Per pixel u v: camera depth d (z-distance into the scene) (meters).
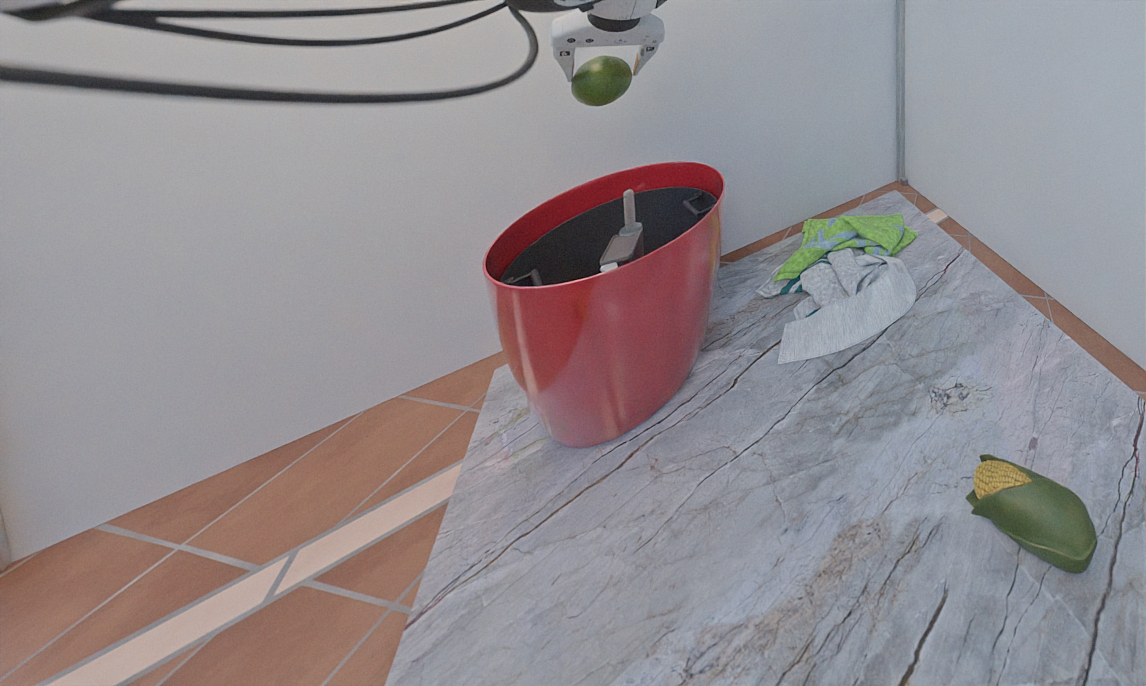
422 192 0.589
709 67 0.832
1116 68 0.640
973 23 0.908
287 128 0.512
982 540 0.438
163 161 0.461
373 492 0.479
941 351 0.655
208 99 0.133
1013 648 0.369
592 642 0.372
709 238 0.595
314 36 0.521
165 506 0.466
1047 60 0.748
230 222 0.491
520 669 0.357
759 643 0.371
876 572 0.415
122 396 0.454
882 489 0.481
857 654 0.365
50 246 0.424
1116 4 0.635
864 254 0.845
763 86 0.908
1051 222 0.757
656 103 0.775
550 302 0.457
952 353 0.651
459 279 0.619
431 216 0.596
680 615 0.387
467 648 0.368
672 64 0.788
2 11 0.158
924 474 0.495
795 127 0.965
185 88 0.129
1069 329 0.696
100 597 0.399
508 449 0.521
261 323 0.509
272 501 0.470
